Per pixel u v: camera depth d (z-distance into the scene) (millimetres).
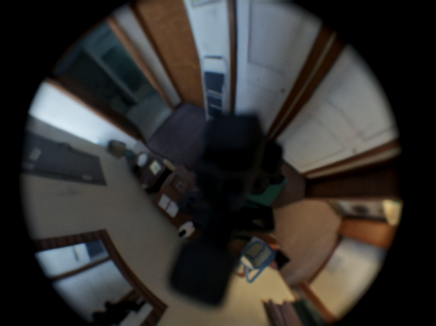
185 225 529
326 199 731
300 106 526
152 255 330
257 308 253
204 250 56
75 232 126
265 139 70
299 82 372
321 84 267
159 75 1059
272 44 254
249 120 59
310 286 654
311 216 1075
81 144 389
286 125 809
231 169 93
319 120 483
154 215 604
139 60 646
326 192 754
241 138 62
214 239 64
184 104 1886
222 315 187
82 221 176
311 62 198
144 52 596
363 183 294
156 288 200
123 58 1152
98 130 864
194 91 1380
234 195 73
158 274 262
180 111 1857
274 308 223
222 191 74
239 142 63
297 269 919
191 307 188
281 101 640
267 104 782
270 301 286
